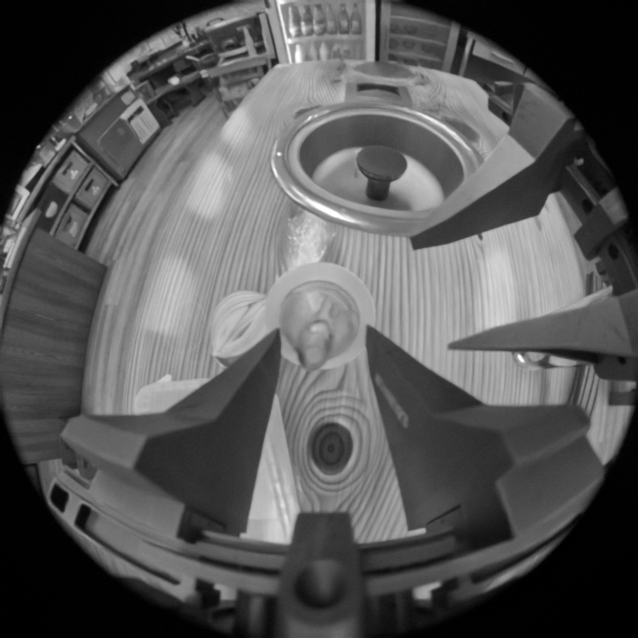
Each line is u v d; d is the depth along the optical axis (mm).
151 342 257
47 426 691
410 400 56
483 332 53
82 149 919
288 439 214
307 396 223
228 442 52
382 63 412
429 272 239
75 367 1001
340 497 194
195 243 284
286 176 286
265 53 831
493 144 284
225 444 51
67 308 930
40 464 941
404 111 319
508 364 204
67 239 1101
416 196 399
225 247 275
